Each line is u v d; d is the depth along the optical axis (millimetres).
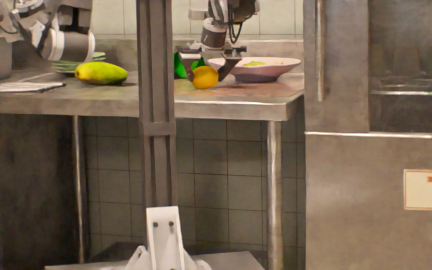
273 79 2567
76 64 2732
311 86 2279
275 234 2286
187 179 2952
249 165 2889
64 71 2741
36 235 2840
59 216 2977
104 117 2997
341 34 2239
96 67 2533
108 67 2550
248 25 2821
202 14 2376
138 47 1938
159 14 1898
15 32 2030
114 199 3032
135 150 2985
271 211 2279
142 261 1969
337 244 2323
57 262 2972
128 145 2989
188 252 2917
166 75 1929
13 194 2707
